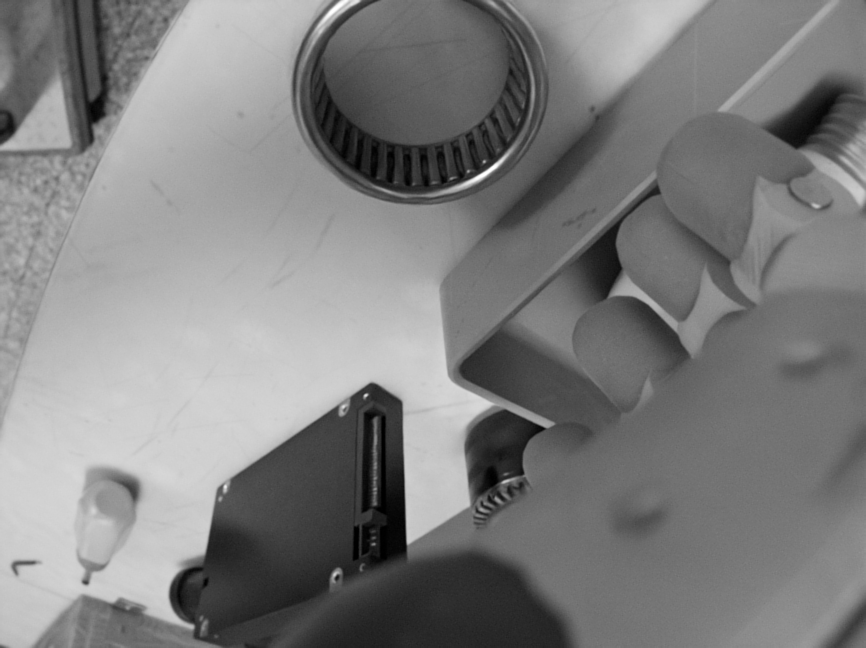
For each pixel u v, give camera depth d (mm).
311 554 166
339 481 176
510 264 135
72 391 193
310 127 106
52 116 801
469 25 116
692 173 69
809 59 115
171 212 145
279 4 110
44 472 232
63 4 681
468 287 147
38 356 179
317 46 95
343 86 125
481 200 148
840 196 58
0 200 1077
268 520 194
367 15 113
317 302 169
